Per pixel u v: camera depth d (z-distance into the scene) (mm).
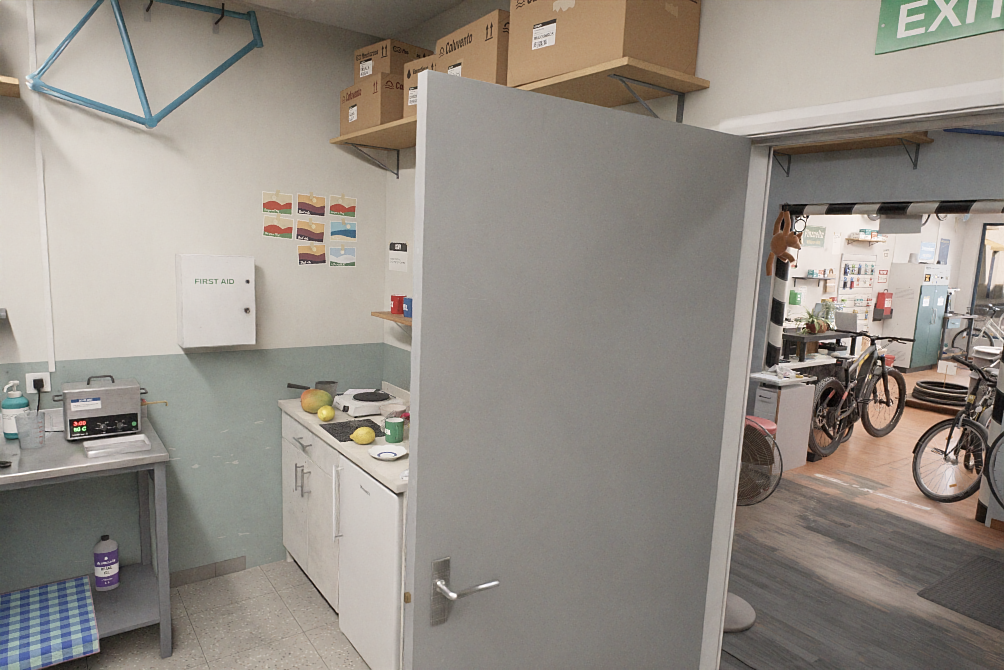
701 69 1871
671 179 1599
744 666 2788
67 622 2580
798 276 8915
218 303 2997
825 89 1586
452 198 1269
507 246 1358
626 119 1488
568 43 1827
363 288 3560
